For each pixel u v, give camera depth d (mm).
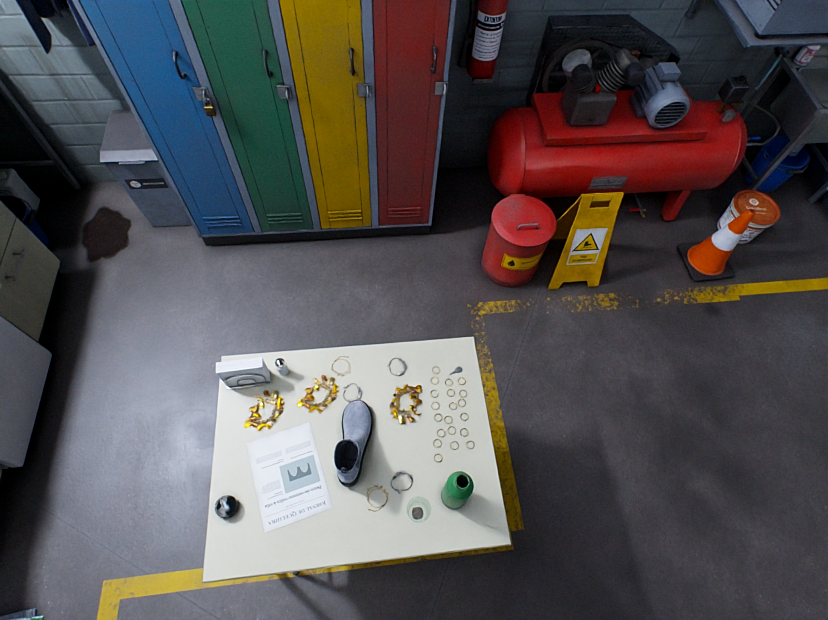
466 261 2994
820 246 3196
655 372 2714
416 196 2750
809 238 3223
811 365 2787
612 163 2721
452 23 1936
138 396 2497
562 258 2766
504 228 2593
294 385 1793
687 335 2835
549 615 2145
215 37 1884
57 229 2941
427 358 1871
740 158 2835
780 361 2788
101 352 2596
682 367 2737
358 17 1877
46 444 2366
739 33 2223
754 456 2524
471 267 2975
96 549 2171
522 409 2573
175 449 2385
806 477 2489
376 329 2745
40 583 2102
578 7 2503
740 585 2242
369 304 2817
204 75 2008
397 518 1601
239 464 1653
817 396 2700
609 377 2685
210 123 2204
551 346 2754
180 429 2431
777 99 2972
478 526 1603
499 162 2749
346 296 2834
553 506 2356
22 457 2271
